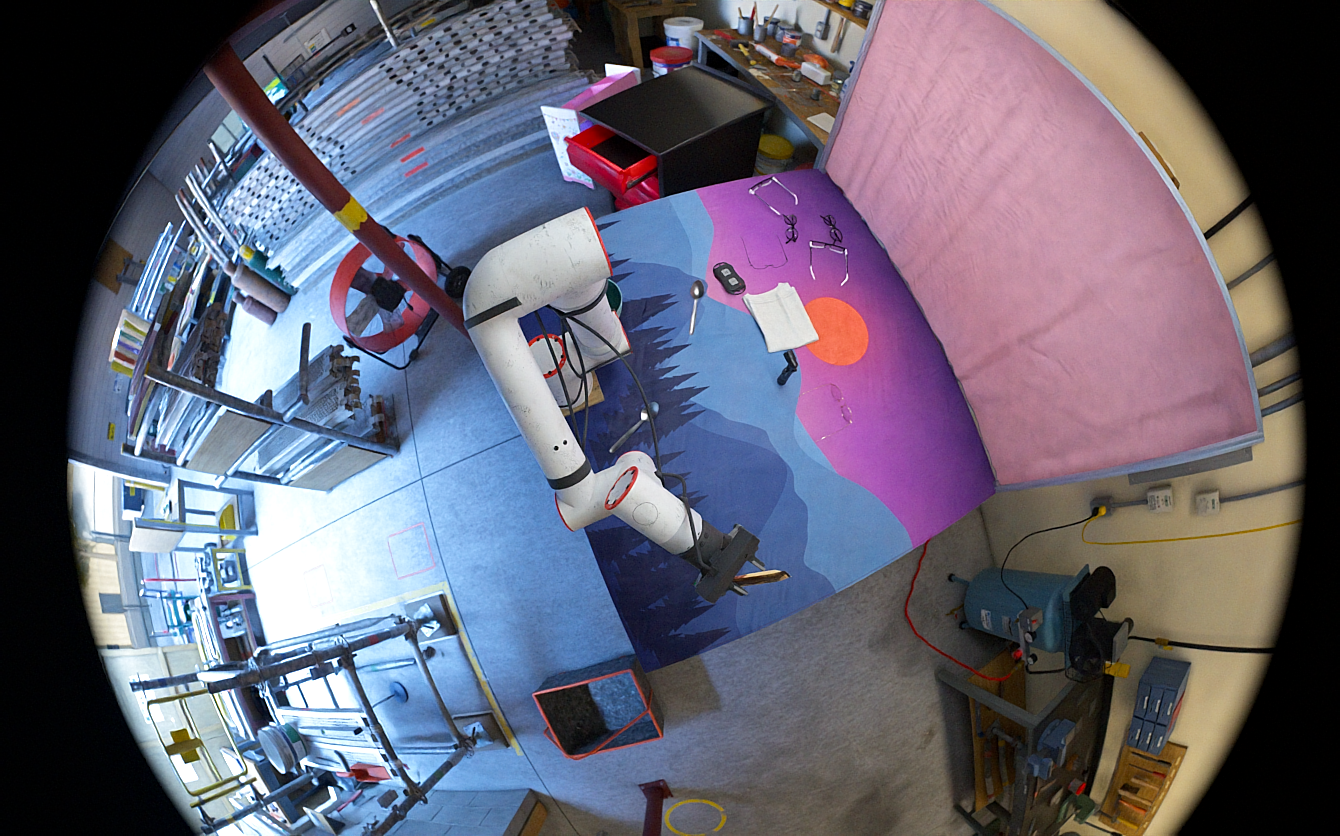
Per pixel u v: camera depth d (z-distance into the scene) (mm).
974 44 352
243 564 1712
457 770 1572
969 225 770
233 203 930
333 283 1301
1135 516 768
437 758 1579
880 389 1097
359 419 1758
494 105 1704
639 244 1171
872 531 1029
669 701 1700
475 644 1728
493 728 1610
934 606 1772
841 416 1082
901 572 1806
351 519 1819
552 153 2257
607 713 1651
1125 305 399
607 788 1597
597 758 1633
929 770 1581
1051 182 443
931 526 1030
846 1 811
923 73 561
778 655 1742
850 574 1009
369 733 937
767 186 1224
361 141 1454
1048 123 344
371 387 1955
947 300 1002
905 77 626
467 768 1580
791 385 1095
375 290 1438
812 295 1145
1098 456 602
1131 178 222
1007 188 579
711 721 1681
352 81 947
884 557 1017
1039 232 560
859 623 1765
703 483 1049
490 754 1610
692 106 1228
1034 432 832
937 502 1042
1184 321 241
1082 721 812
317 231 1695
